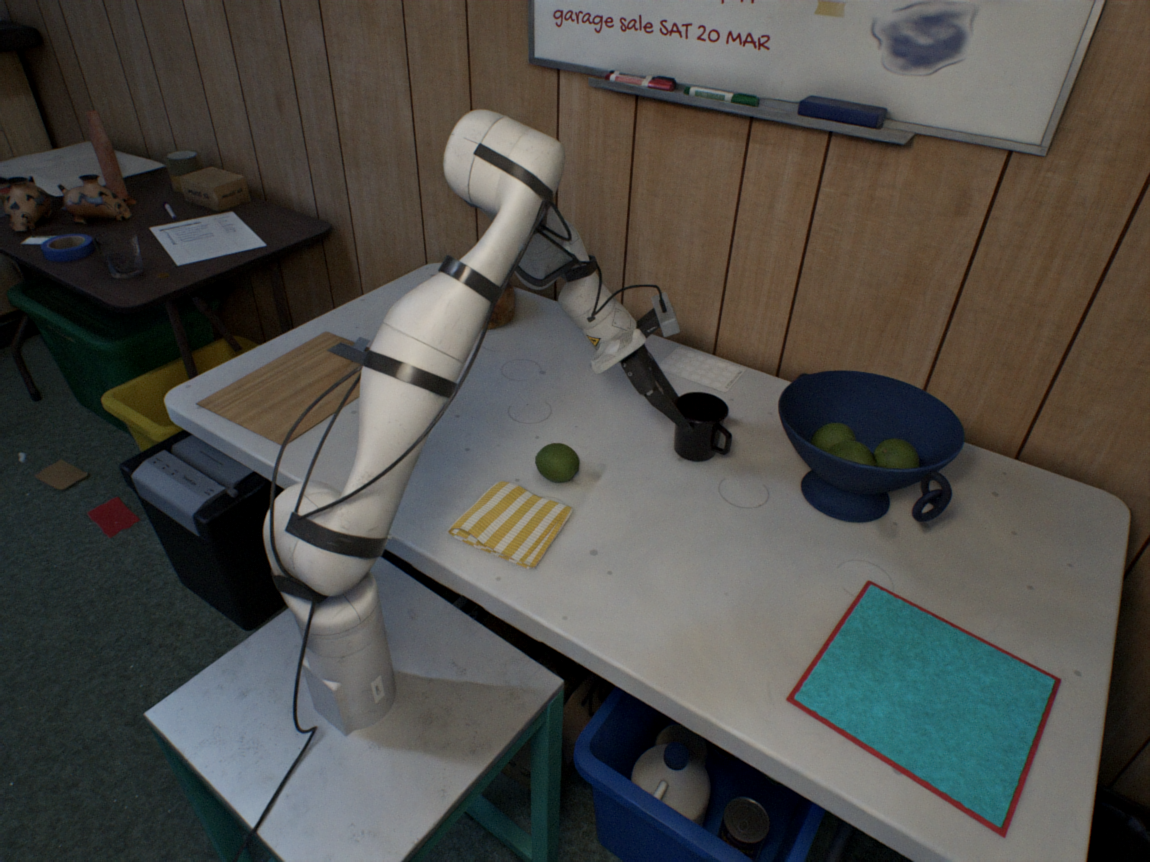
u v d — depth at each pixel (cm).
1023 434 130.8
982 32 106.2
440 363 74.5
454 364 75.8
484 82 159.4
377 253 206.1
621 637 99.1
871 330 137.4
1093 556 113.0
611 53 139.1
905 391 121.0
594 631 99.7
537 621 101.4
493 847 148.5
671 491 122.4
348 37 174.8
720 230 144.9
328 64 182.8
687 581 107.1
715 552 111.8
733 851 117.3
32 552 207.3
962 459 131.0
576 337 161.2
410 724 93.2
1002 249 118.9
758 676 94.8
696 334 159.6
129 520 218.0
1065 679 95.5
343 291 223.3
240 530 171.2
